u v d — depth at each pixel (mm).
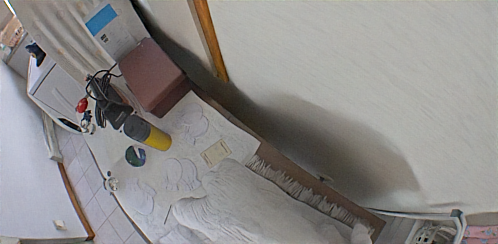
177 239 371
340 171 615
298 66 343
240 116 1044
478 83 108
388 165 357
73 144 1158
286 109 529
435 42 134
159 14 590
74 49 539
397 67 193
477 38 89
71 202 797
